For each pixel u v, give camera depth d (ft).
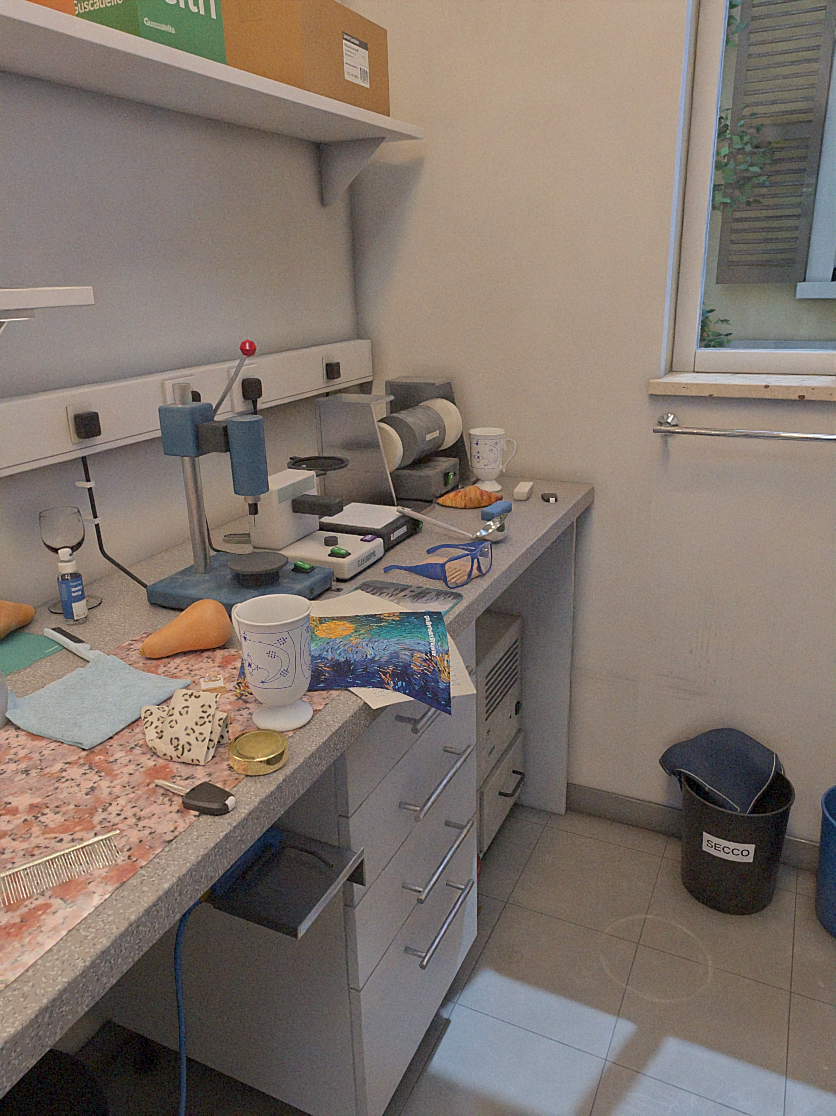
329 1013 3.917
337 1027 3.923
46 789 2.691
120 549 4.693
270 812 2.674
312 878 3.350
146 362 4.707
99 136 4.239
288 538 4.583
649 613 6.445
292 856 3.479
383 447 5.541
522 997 5.444
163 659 3.576
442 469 5.922
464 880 4.955
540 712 6.999
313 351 5.941
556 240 5.891
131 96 4.282
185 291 4.925
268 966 4.008
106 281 4.383
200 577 4.213
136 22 3.655
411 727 3.962
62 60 3.550
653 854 6.719
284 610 3.064
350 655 3.537
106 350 4.436
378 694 3.249
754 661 6.205
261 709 3.035
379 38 5.302
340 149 5.930
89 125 4.176
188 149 4.816
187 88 4.126
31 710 3.119
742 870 5.916
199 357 5.101
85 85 4.018
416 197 6.233
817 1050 5.042
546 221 5.881
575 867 6.595
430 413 6.041
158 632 3.567
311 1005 3.957
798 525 5.777
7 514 4.004
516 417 6.422
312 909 3.135
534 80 5.636
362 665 3.445
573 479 6.377
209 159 4.983
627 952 5.776
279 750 2.761
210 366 5.020
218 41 4.058
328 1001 3.893
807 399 5.439
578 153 5.655
